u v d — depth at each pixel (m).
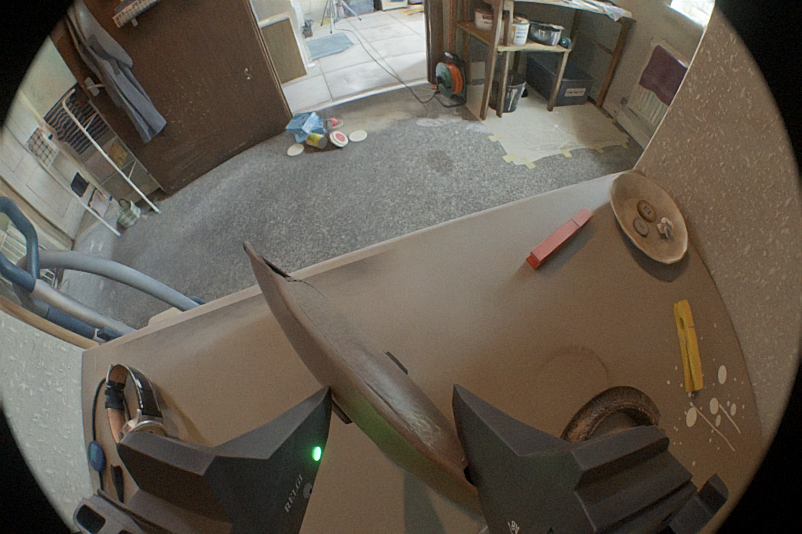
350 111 1.738
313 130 1.606
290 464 0.070
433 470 0.088
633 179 0.206
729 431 0.103
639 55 1.094
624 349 0.157
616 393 0.135
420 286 0.194
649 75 0.985
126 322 1.215
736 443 0.094
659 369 0.145
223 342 0.188
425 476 0.092
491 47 1.166
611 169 1.367
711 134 0.127
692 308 0.158
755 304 0.116
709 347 0.141
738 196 0.119
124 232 1.549
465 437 0.095
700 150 0.146
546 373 0.160
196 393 0.171
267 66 1.292
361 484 0.141
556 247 0.183
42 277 1.559
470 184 1.370
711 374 0.131
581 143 1.469
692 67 0.114
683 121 0.152
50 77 0.579
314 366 0.116
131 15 0.577
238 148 1.641
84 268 0.316
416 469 0.094
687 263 0.176
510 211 0.214
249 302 0.199
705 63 0.099
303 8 2.771
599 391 0.148
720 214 0.144
